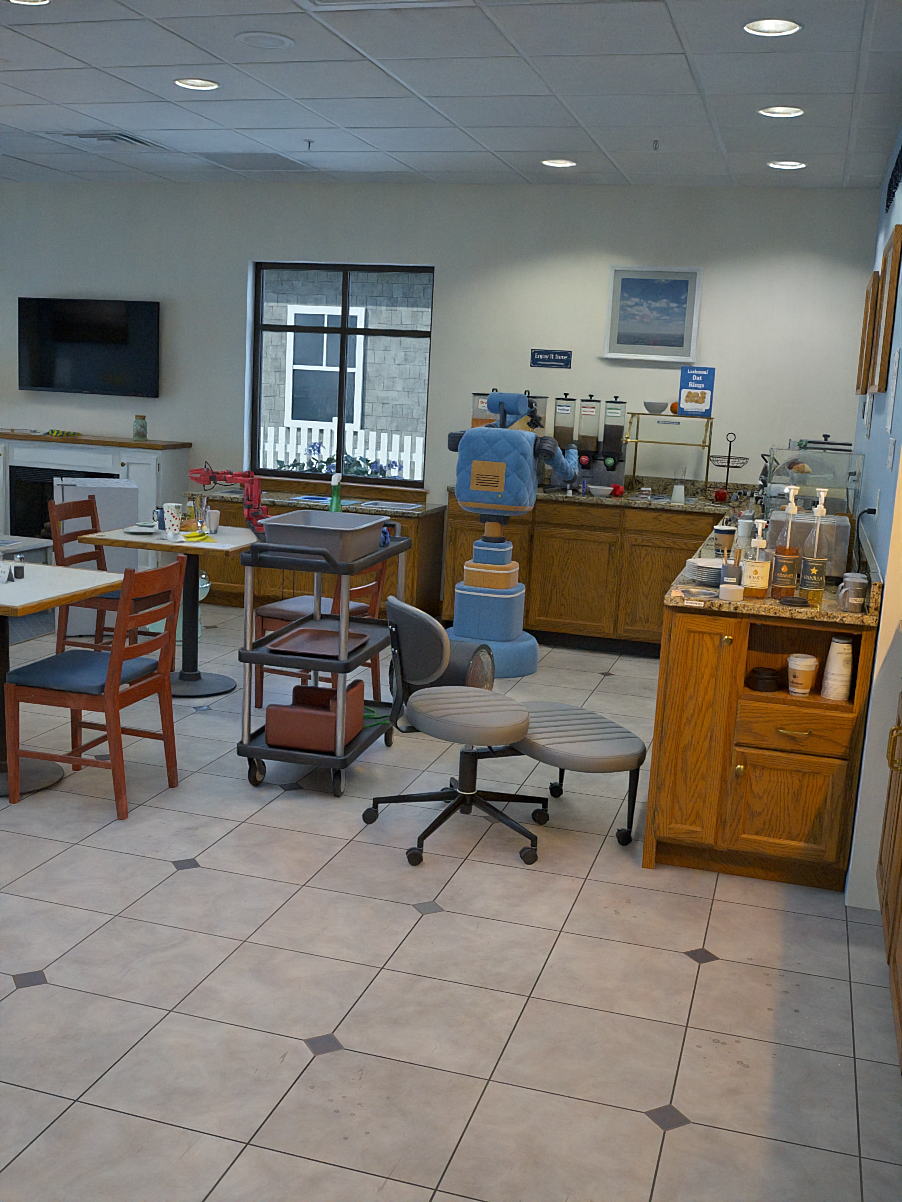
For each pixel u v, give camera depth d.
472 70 4.693
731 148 5.902
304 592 7.602
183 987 3.003
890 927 3.050
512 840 4.099
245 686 4.367
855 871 3.681
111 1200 2.214
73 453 8.116
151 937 3.258
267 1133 2.441
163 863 3.749
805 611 3.604
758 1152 2.462
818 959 3.337
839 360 6.989
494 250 7.453
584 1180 2.348
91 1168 2.300
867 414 5.699
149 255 8.117
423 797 4.127
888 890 3.239
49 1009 2.862
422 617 3.751
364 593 5.419
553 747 3.960
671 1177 2.369
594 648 7.141
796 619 3.652
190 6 4.028
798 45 4.099
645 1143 2.475
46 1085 2.558
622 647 7.092
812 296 6.973
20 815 4.074
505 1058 2.766
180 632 6.661
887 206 5.512
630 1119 2.555
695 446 7.304
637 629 6.953
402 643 3.851
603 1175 2.366
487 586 6.387
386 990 3.046
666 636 3.773
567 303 7.380
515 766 4.895
